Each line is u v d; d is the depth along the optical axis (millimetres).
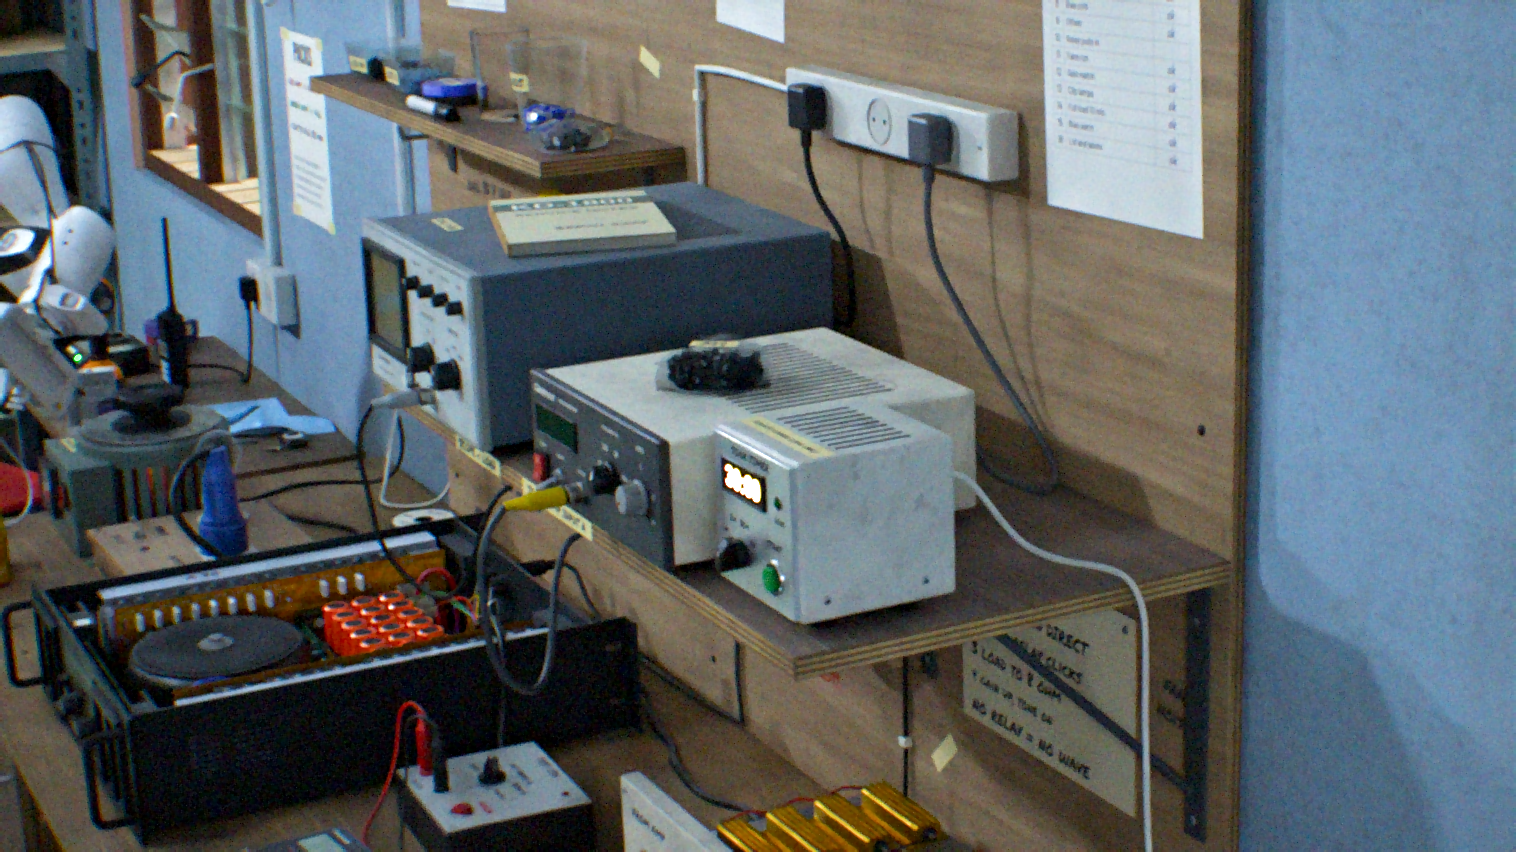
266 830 2579
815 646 1789
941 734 2418
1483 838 1766
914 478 1813
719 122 2652
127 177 5381
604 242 2299
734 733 2821
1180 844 2078
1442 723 1789
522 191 3195
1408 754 1828
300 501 3689
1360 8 1754
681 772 2698
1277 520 1928
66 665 2783
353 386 4060
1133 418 2048
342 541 3083
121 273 5579
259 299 4367
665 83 2759
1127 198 2008
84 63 5452
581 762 2747
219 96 4822
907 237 2333
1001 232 2186
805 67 2417
